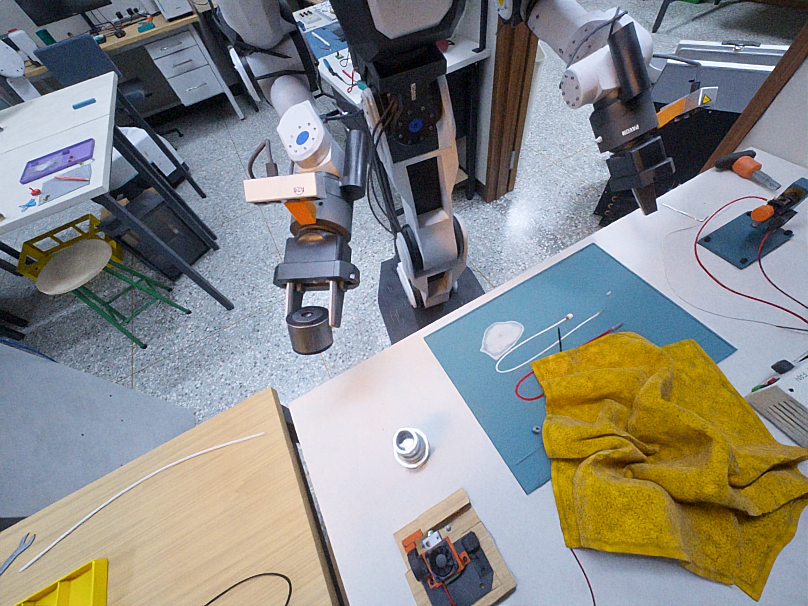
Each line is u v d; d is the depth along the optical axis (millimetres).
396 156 1484
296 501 461
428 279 1078
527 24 604
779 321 500
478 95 1476
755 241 575
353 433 502
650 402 399
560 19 537
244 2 442
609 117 511
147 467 520
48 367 898
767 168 678
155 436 1127
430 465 461
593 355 496
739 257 562
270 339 1551
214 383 1462
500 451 453
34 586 450
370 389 538
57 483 770
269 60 521
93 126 1317
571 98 535
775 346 481
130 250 1654
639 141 521
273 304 1670
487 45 1282
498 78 1307
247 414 545
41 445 780
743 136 727
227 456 511
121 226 1589
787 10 2583
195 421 1373
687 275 568
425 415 501
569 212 1720
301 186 343
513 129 1541
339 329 1524
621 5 3119
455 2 455
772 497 359
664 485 365
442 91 630
